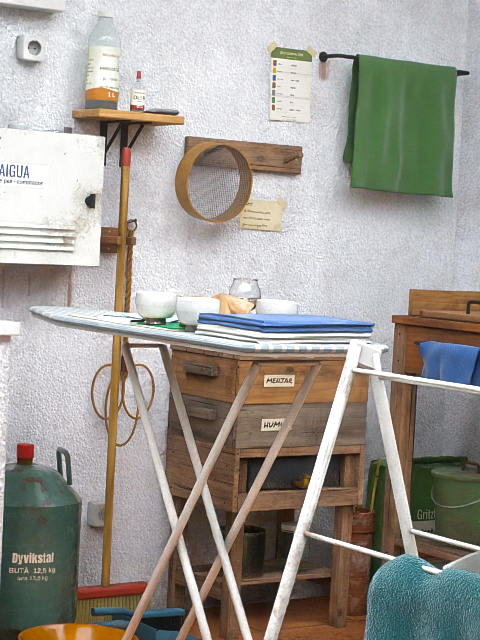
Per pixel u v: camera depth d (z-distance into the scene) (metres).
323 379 4.524
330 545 5.046
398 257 5.112
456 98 5.198
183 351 4.590
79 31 4.423
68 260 4.280
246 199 4.657
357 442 4.609
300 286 4.906
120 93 4.509
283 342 3.182
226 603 4.429
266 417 4.424
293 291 4.894
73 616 4.222
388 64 4.919
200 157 4.646
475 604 1.696
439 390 5.250
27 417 4.423
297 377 4.473
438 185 5.043
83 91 4.445
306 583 5.004
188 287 4.683
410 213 5.127
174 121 4.436
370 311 5.066
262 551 4.554
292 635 4.525
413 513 4.922
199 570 4.600
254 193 4.788
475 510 4.553
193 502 3.445
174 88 4.607
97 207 4.317
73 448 4.511
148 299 3.490
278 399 4.443
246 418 4.387
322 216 4.934
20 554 4.099
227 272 4.754
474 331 4.413
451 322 4.489
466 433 5.184
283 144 4.833
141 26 4.531
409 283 5.146
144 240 4.590
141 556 4.663
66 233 4.269
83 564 4.556
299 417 4.487
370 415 5.096
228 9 4.688
